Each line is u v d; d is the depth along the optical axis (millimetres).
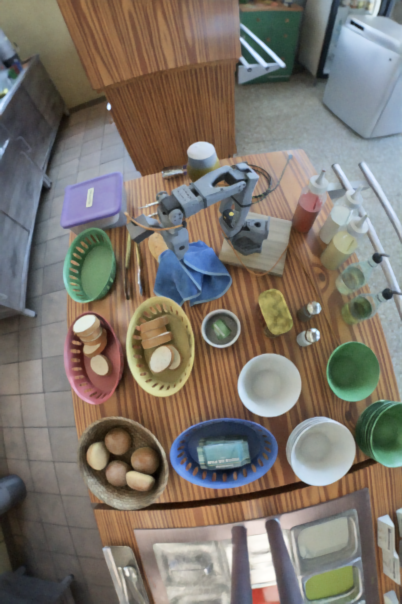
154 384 581
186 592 396
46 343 1584
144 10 729
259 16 1514
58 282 1719
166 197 405
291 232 669
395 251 1560
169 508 490
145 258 683
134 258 687
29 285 1743
